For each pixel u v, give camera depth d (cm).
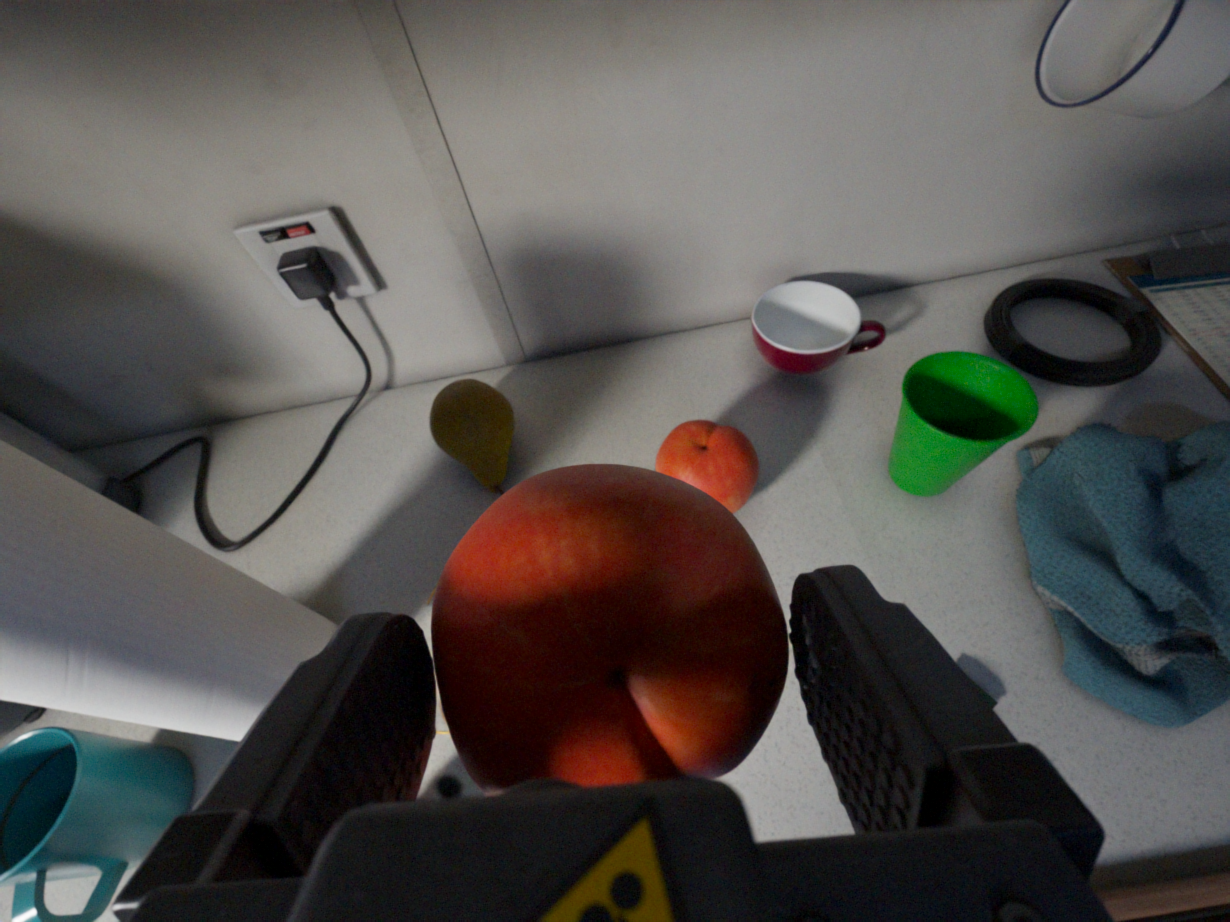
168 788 36.9
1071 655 34.9
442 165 42.1
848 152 45.8
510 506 11.8
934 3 37.8
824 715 10.4
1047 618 37.8
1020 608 38.5
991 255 57.0
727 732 10.0
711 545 10.7
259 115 37.9
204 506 54.6
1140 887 28.4
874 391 51.2
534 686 9.7
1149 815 31.1
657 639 9.9
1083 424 46.1
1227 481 33.6
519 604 10.0
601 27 36.4
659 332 59.7
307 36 34.7
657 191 46.4
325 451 56.1
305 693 8.9
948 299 56.7
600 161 43.7
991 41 40.2
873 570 41.4
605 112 40.7
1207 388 46.4
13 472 22.0
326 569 48.3
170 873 6.3
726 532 11.3
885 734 7.5
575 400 55.8
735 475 40.5
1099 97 35.2
